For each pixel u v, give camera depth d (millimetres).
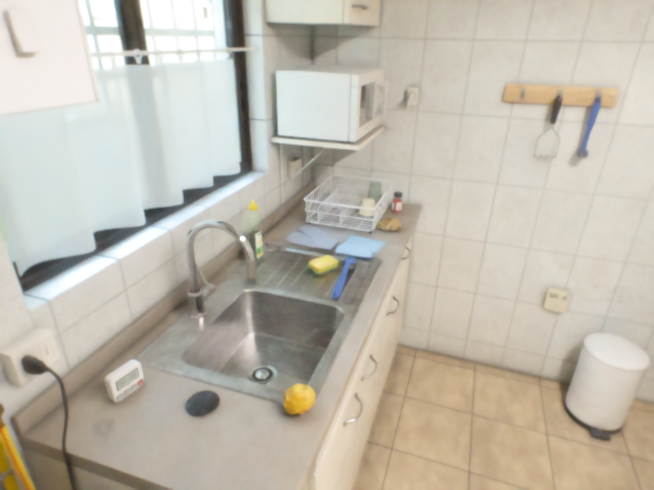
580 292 2157
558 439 2047
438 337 2523
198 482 833
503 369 2464
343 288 1482
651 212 1919
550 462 1937
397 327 2316
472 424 2110
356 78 1606
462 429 2081
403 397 2253
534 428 2099
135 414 976
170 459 876
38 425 946
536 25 1777
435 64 1949
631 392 1975
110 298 1113
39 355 908
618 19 1690
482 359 2489
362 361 1451
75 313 1018
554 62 1808
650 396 2262
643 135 1814
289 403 951
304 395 945
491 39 1845
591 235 2034
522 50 1826
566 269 2133
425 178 2170
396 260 1668
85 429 938
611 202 1952
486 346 2447
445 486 1818
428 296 2435
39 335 905
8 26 331
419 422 2111
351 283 1514
